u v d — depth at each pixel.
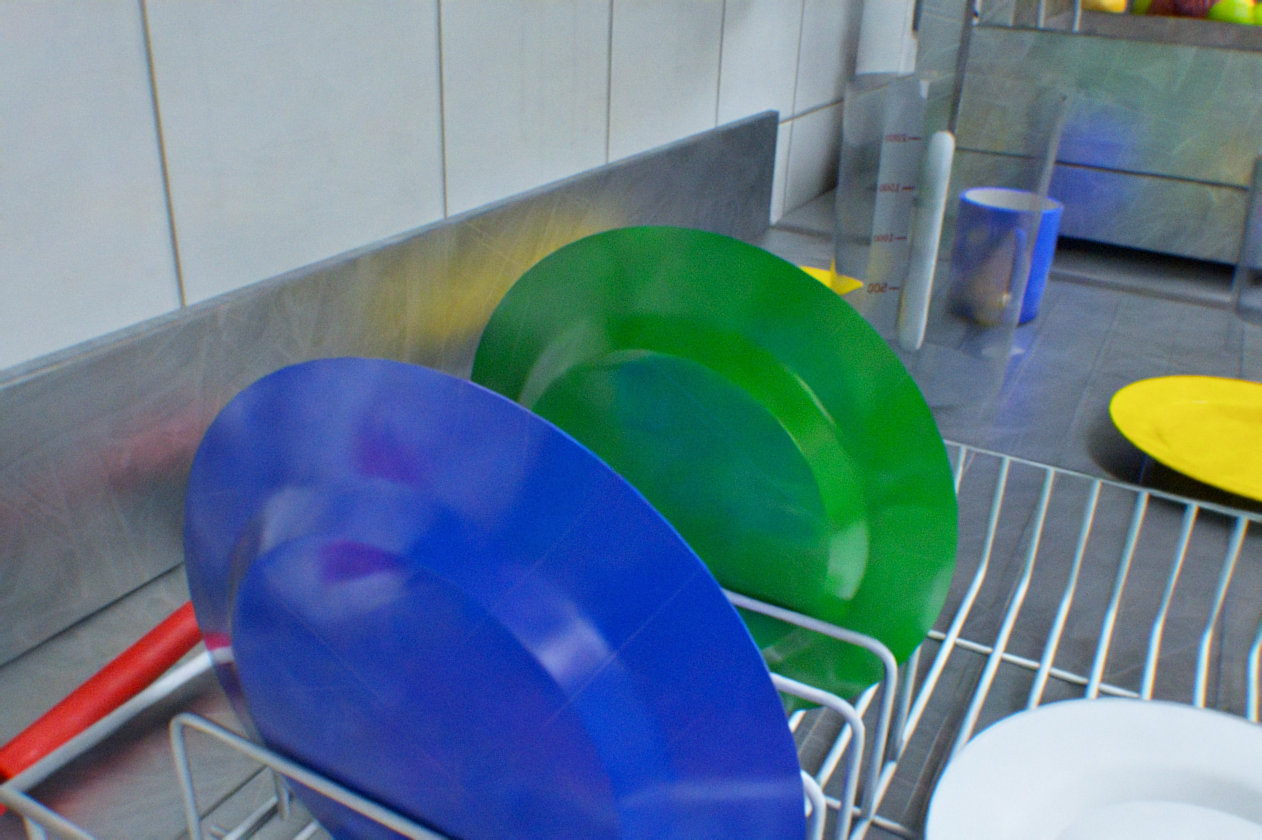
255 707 0.285
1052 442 0.683
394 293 0.613
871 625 0.361
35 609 0.452
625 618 0.222
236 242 0.522
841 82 1.265
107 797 0.383
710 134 0.942
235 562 0.276
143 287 0.481
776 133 1.076
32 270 0.432
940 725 0.437
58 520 0.452
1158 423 0.690
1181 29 1.270
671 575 0.217
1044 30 1.015
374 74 0.578
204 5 0.473
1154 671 0.474
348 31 0.554
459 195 0.670
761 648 0.373
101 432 0.461
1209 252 1.013
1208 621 0.473
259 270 0.540
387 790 0.270
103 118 0.443
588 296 0.362
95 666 0.448
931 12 1.219
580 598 0.224
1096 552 0.564
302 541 0.246
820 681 0.384
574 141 0.774
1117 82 0.999
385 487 0.238
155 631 0.429
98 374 0.452
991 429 0.697
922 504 0.336
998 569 0.545
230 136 0.504
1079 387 0.768
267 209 0.535
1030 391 0.757
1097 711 0.399
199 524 0.291
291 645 0.264
